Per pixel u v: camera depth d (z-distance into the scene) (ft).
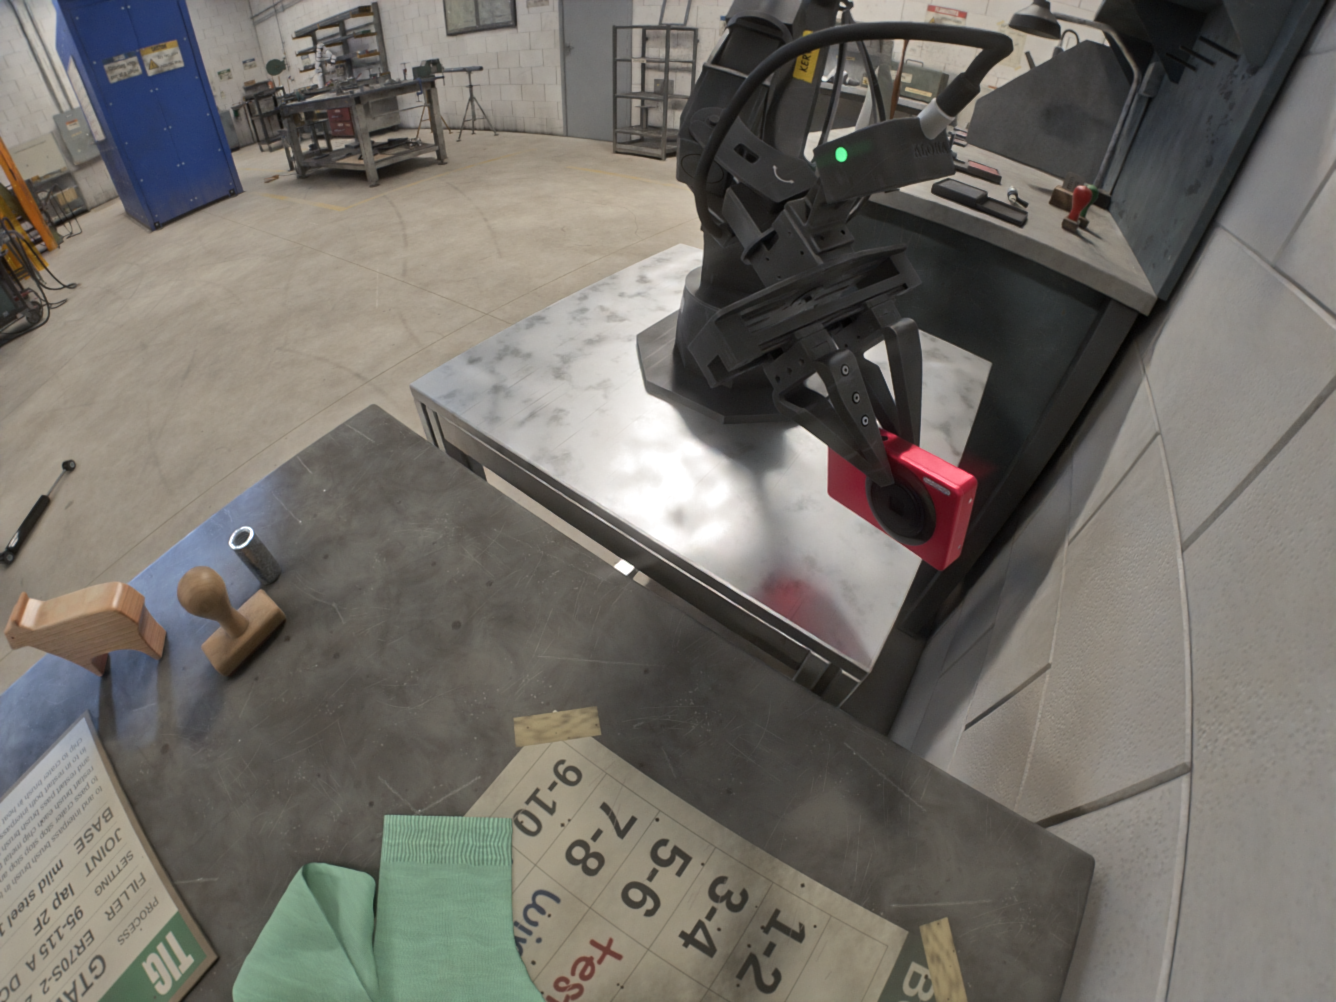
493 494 1.327
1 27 12.205
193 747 0.825
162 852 0.675
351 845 0.754
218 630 0.955
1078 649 1.370
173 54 10.433
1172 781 0.689
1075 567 1.692
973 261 2.187
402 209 10.967
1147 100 2.293
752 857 0.782
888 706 3.436
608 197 11.044
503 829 0.796
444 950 0.649
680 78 13.281
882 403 0.910
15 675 2.993
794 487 1.313
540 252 8.619
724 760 0.902
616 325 1.836
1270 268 0.891
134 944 0.549
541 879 0.750
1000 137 3.889
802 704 0.975
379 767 0.857
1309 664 0.488
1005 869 0.732
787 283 0.737
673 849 0.792
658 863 0.776
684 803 0.846
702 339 0.791
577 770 0.881
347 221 10.659
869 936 0.681
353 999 0.567
